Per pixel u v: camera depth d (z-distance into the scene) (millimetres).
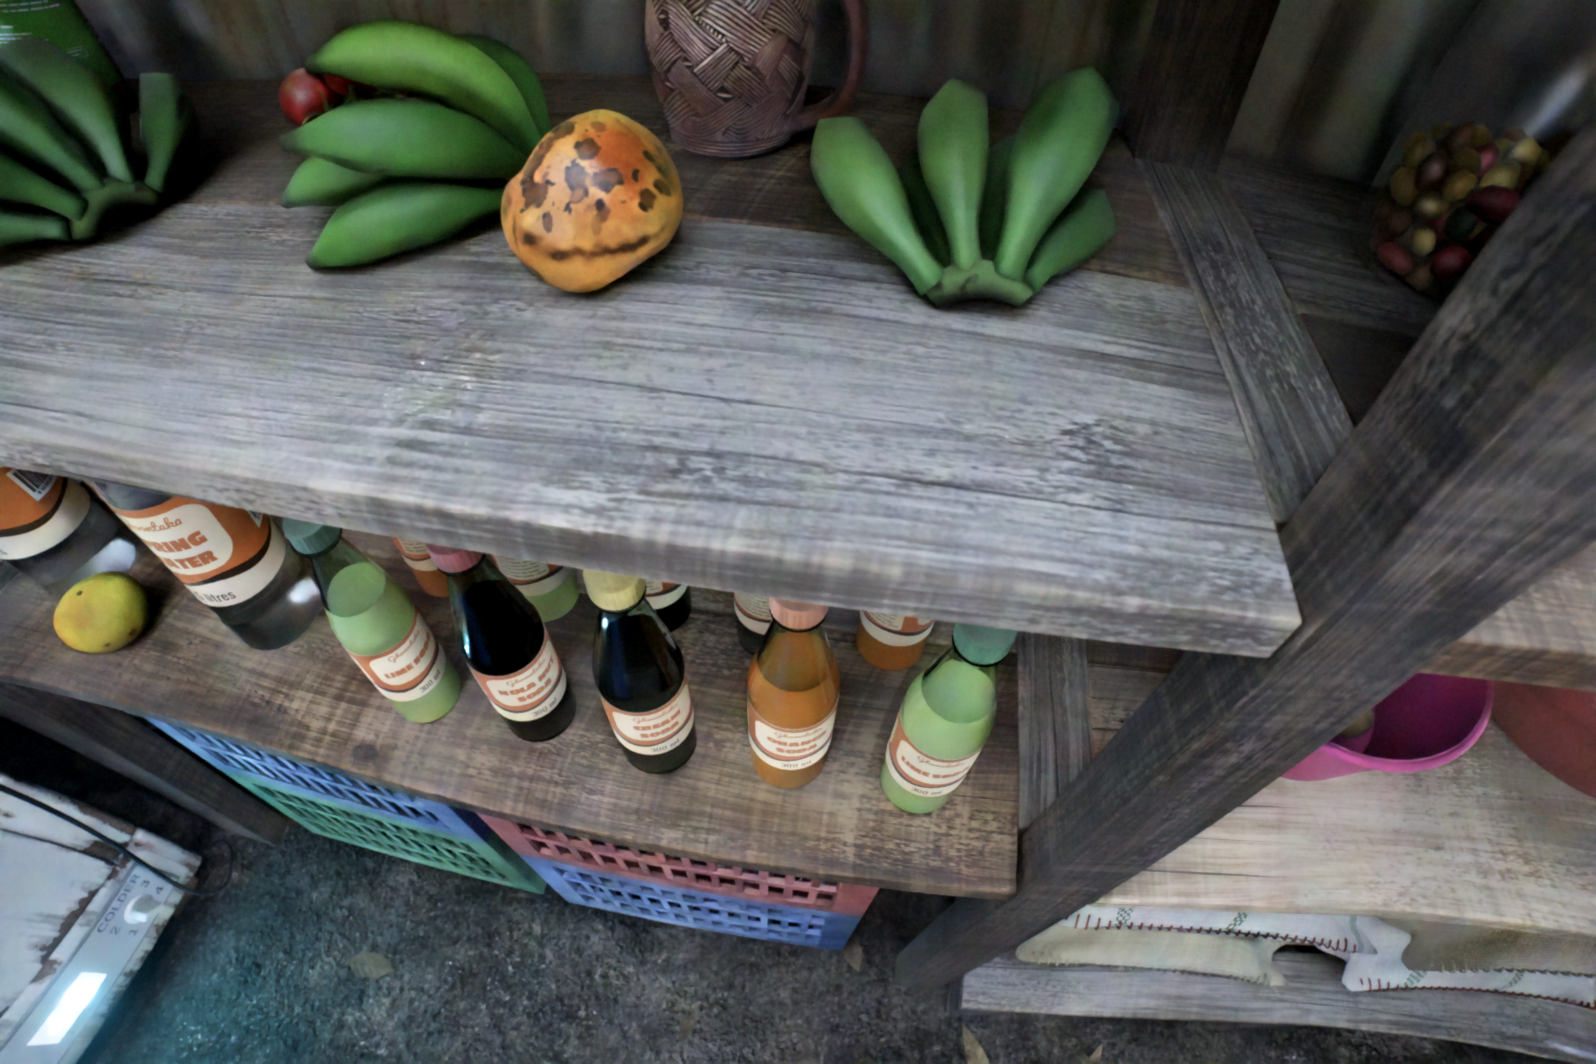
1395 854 510
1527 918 478
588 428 272
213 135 456
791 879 702
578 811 528
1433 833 520
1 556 540
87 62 447
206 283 332
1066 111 279
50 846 737
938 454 270
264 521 538
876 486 259
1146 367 309
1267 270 376
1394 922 736
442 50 308
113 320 311
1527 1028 849
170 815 1044
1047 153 279
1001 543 245
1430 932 704
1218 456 277
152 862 870
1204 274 366
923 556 241
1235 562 244
